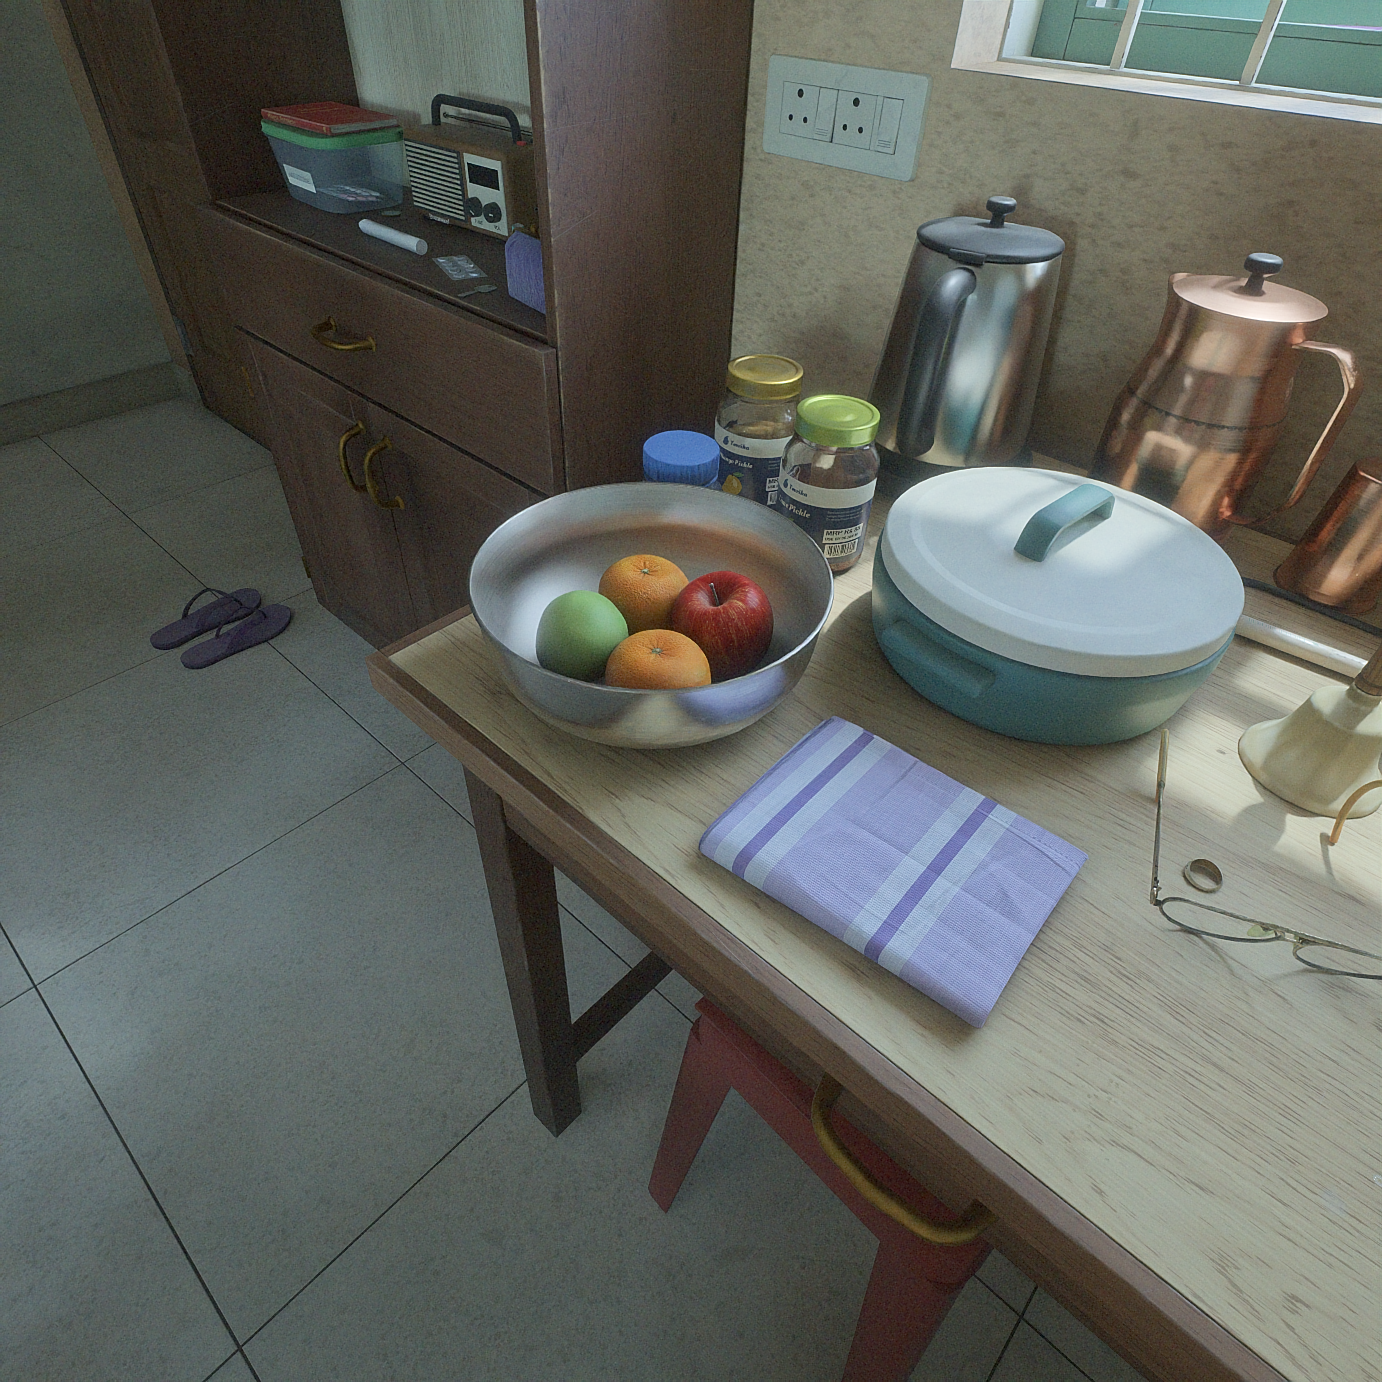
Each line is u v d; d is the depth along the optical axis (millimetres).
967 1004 407
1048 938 453
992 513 587
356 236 1164
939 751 554
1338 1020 424
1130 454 681
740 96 918
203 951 1254
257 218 1220
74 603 1859
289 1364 903
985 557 551
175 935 1272
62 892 1320
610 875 492
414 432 1152
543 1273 970
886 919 439
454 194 1162
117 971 1226
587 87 780
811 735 538
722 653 561
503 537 585
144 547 2027
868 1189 430
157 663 1722
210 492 2224
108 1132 1067
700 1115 823
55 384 2407
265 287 1248
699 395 1104
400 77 1270
